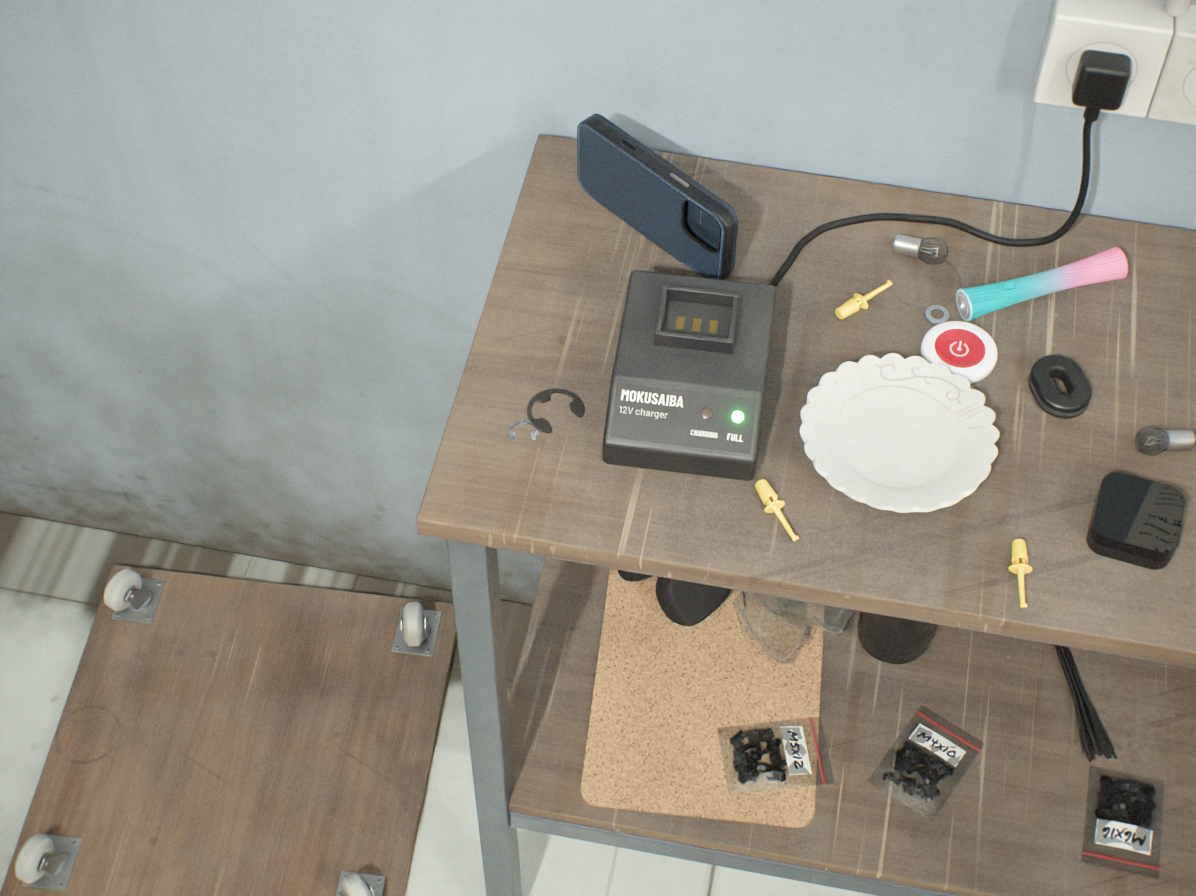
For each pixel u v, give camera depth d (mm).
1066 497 1354
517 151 1622
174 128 1685
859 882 1730
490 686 1552
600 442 1379
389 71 1575
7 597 2241
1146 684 1838
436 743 2129
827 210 1529
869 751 1788
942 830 1739
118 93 1662
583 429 1386
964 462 1351
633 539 1326
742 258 1495
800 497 1351
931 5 1407
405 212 1716
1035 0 1384
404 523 2154
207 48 1595
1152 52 1355
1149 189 1513
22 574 2262
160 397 2042
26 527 2304
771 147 1559
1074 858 1723
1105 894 1702
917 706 1819
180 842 2030
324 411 2002
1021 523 1340
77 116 1698
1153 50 1354
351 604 2220
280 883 2002
